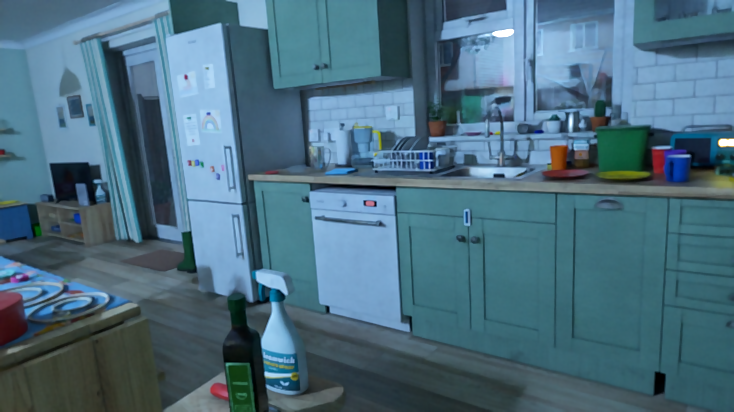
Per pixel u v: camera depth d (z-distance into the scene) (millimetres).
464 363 2324
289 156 3384
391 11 2721
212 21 3506
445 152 2613
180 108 3242
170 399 2183
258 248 3194
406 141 2749
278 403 991
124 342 1264
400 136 3041
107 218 5395
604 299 1956
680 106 2148
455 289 2362
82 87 5387
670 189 1706
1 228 5623
